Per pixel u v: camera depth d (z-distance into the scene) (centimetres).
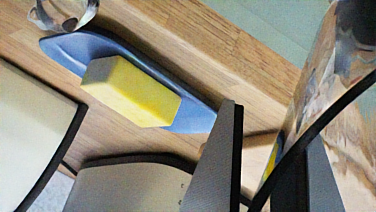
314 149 17.7
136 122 98.5
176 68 92.3
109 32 89.4
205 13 87.0
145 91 94.0
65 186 145.3
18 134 108.7
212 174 16.5
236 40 88.5
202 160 16.7
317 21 99.9
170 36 86.1
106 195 121.9
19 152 109.2
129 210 115.8
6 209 112.1
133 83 93.2
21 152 109.3
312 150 17.7
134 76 93.3
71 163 139.0
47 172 110.6
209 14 87.2
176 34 85.3
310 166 17.3
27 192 111.3
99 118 115.1
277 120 94.7
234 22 93.5
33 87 109.2
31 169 110.3
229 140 17.3
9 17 96.4
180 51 88.3
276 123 95.5
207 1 92.1
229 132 17.5
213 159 16.8
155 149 117.9
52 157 111.1
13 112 108.1
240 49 88.6
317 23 99.9
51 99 110.2
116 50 92.0
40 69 107.1
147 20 84.9
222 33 87.7
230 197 16.3
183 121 102.3
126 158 122.5
